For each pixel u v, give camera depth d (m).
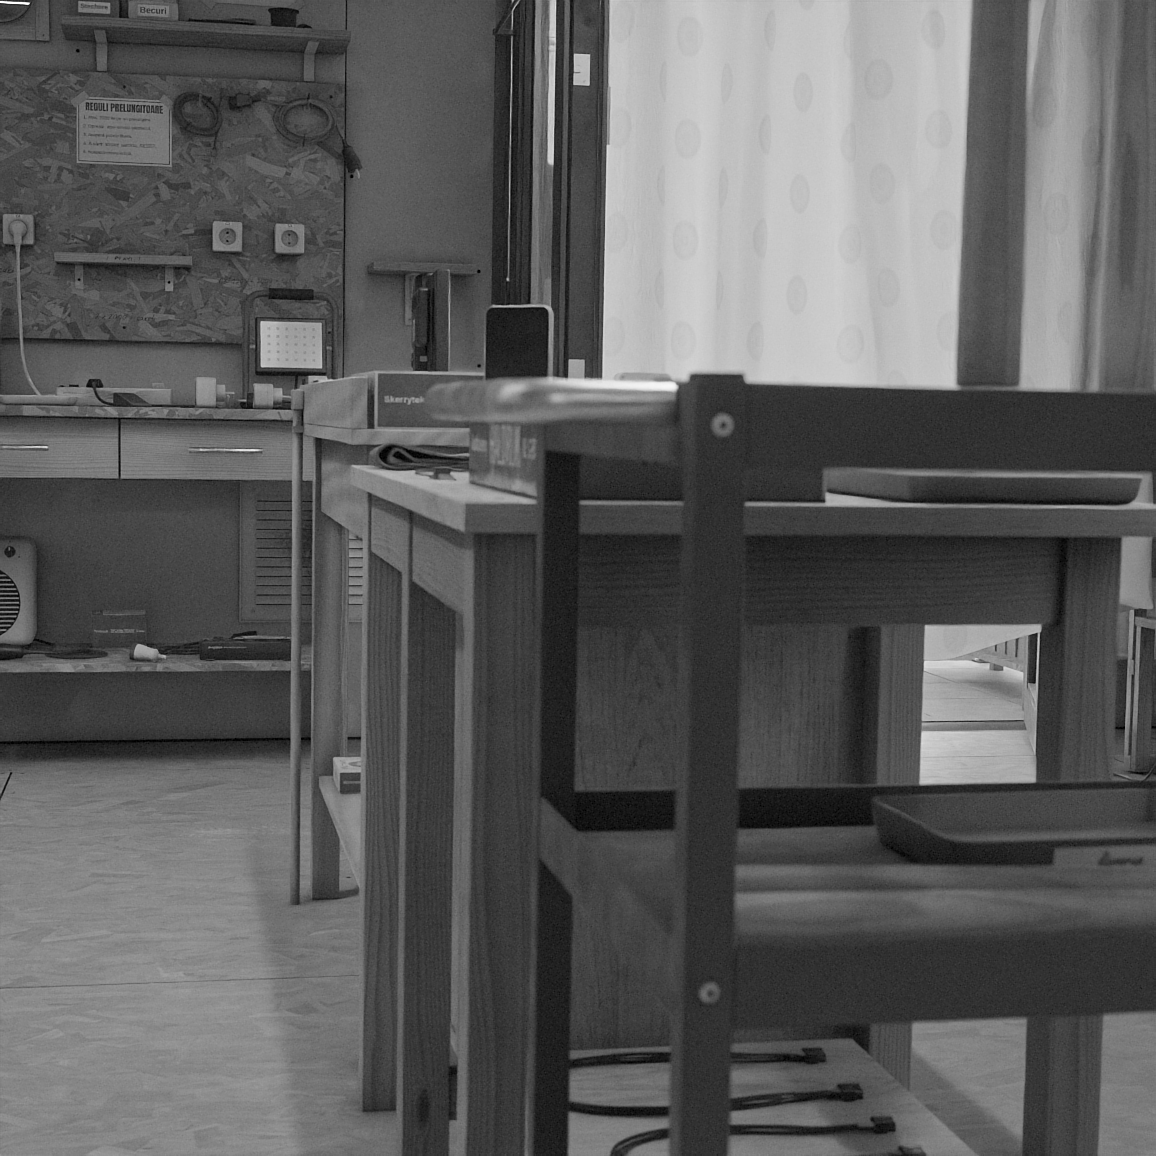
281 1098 2.334
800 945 1.061
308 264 4.746
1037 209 4.452
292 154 4.719
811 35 4.793
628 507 1.450
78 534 4.718
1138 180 1.312
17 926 3.081
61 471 4.221
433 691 1.875
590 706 1.954
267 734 4.841
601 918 1.168
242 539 4.789
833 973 0.993
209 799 4.106
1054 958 1.015
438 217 4.820
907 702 1.966
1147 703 4.588
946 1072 2.470
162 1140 2.194
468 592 1.485
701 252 4.820
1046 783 1.455
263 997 2.733
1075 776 1.567
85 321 4.659
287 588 4.818
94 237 4.648
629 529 1.451
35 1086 2.360
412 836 1.882
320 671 3.256
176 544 4.763
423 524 1.780
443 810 1.886
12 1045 2.509
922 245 4.663
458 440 2.383
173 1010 2.667
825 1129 1.719
